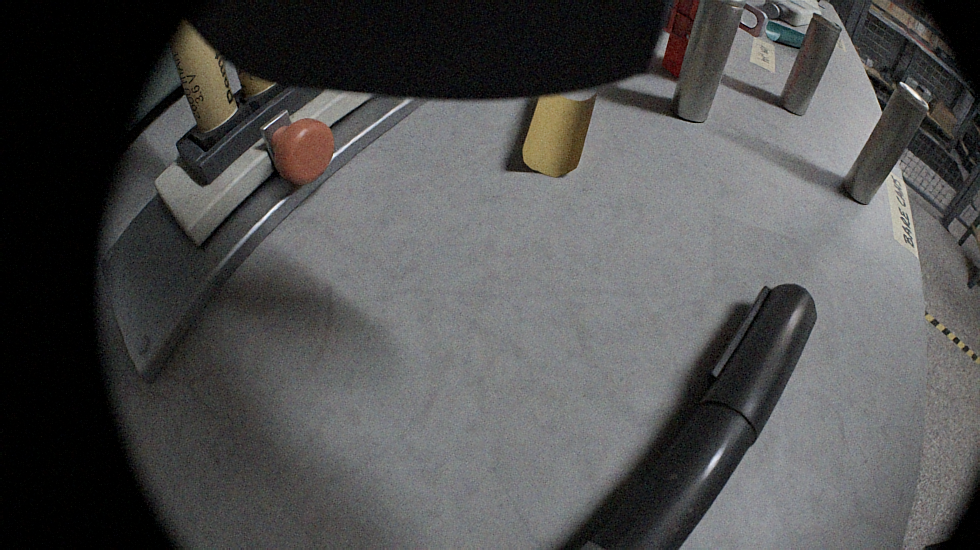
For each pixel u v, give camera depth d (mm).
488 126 157
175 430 78
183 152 102
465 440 93
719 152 163
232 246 107
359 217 127
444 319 110
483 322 110
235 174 108
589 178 144
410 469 87
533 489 88
